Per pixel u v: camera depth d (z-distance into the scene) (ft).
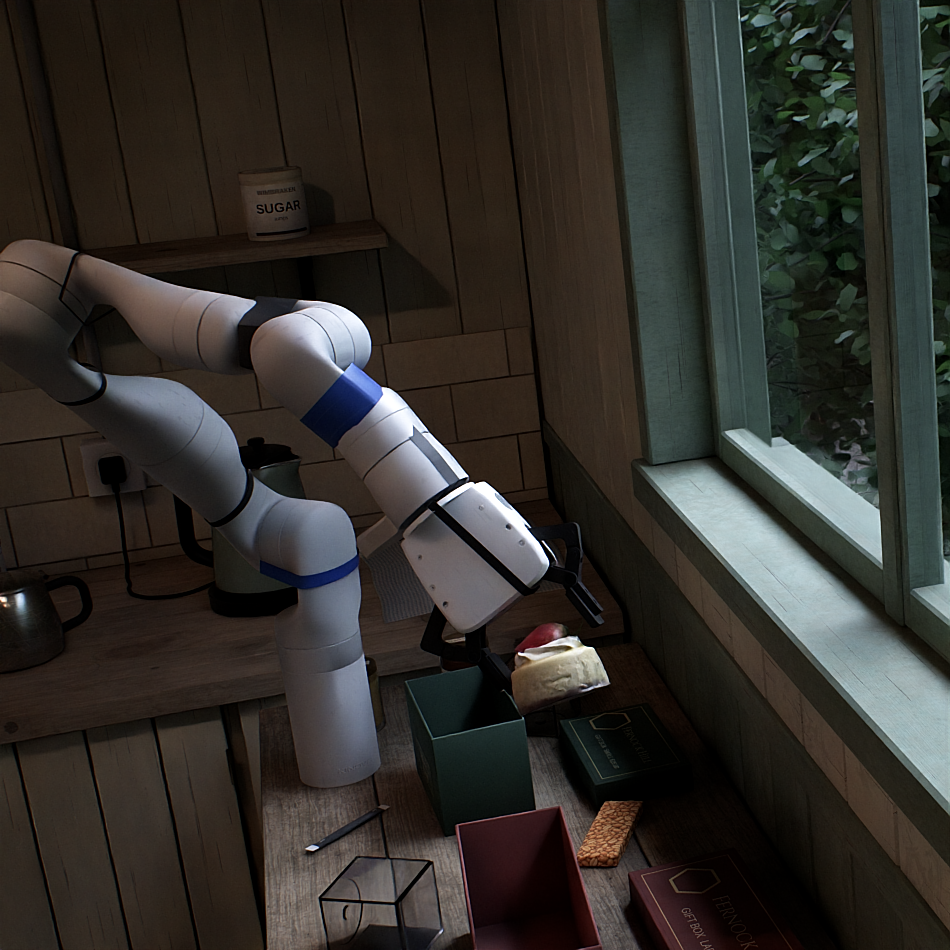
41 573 7.425
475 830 5.053
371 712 6.263
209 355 4.667
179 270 7.777
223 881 7.321
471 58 8.557
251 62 8.243
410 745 6.494
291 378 4.510
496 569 4.548
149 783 7.103
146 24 8.056
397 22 8.404
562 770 6.189
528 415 9.110
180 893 7.274
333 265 8.620
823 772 4.820
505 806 5.806
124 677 7.137
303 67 8.323
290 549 5.881
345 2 8.304
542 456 9.195
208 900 7.323
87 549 8.584
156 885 7.231
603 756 6.037
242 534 5.924
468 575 4.554
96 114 8.092
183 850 7.228
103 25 8.000
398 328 8.809
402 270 8.736
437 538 4.556
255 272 8.511
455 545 4.553
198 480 5.517
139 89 8.122
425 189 8.663
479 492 4.572
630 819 5.680
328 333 4.569
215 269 8.450
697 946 4.791
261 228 8.027
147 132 8.184
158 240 8.331
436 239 8.747
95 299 5.015
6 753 6.886
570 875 5.027
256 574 7.719
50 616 7.364
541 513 8.998
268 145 8.369
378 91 8.464
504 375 9.010
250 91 8.276
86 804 7.044
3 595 7.198
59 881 7.096
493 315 8.942
